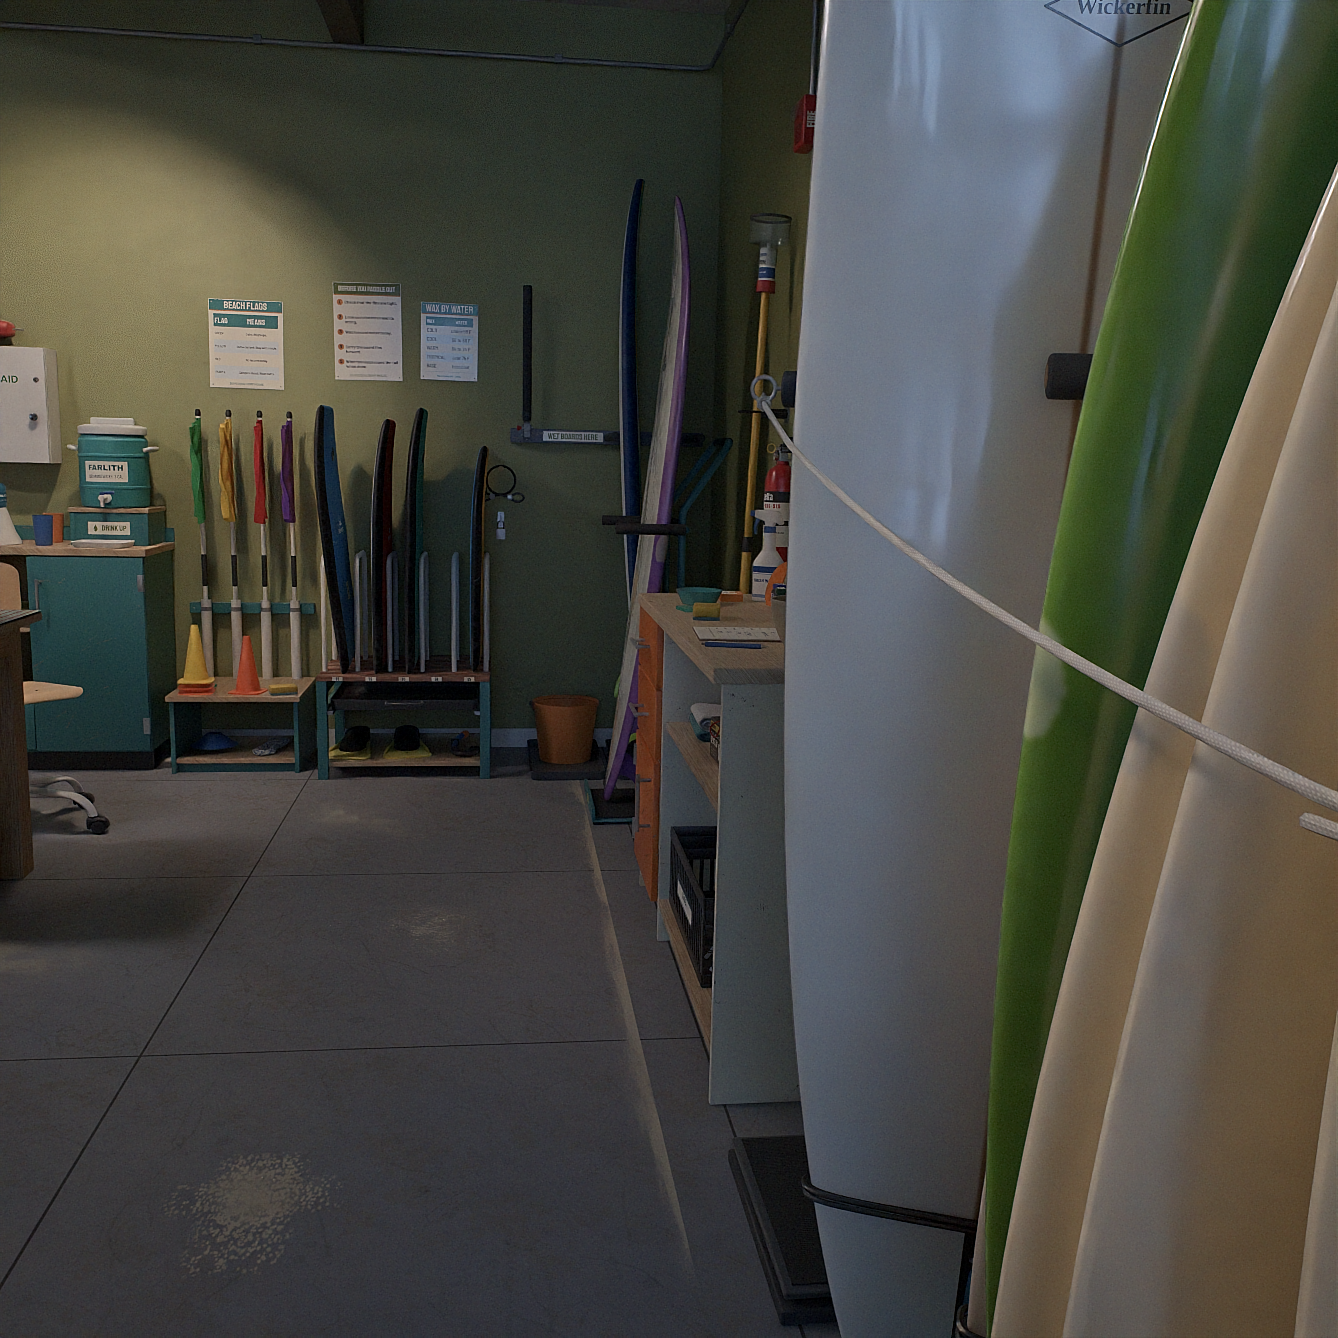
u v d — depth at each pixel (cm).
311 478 554.2
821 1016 151.9
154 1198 225.1
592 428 565.6
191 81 522.7
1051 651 74.2
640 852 376.7
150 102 522.1
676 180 552.7
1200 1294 72.4
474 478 516.8
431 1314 196.4
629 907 377.6
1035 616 135.8
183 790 495.3
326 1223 219.0
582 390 562.3
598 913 372.0
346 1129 249.6
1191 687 71.5
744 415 497.2
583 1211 224.3
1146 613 90.2
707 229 557.7
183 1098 260.0
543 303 554.3
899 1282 160.4
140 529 520.7
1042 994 99.0
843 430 135.4
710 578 577.5
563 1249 213.4
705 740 317.6
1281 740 63.3
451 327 550.8
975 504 134.3
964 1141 152.8
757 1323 196.2
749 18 489.5
